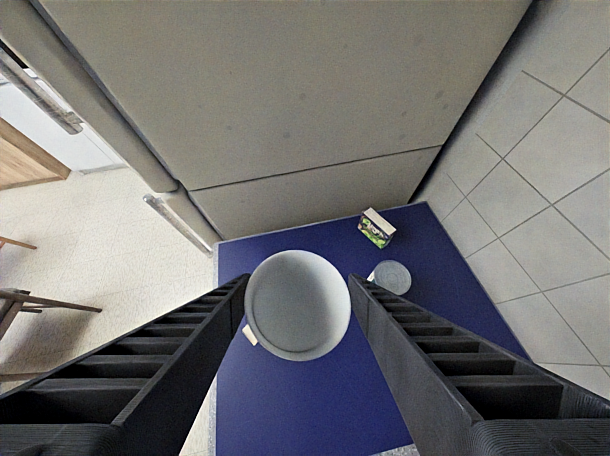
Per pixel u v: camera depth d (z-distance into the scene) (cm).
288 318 16.4
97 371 5.9
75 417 5.1
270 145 37.8
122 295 142.4
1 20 20.2
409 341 6.8
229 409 37.7
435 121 40.7
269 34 25.0
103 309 138.1
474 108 41.4
